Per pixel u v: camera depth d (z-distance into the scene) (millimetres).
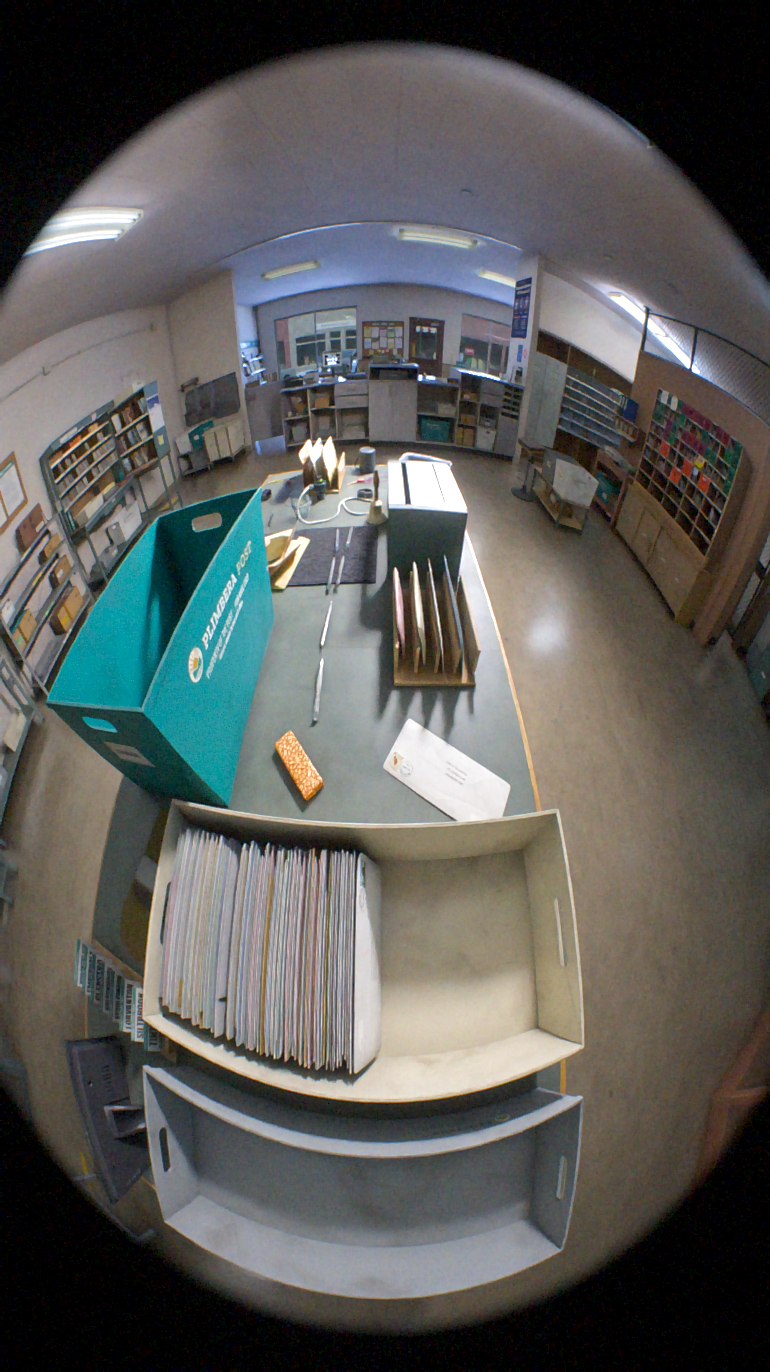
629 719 1548
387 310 5656
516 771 539
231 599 478
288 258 2566
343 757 555
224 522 576
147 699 258
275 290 4174
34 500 1127
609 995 766
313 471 1123
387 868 448
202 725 396
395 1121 229
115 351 1603
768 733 1340
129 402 1940
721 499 1239
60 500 1469
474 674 650
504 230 1506
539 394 3569
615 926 935
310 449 1195
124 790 478
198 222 760
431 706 617
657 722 1528
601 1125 387
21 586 1174
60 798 1105
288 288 4303
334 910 334
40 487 1171
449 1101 249
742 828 951
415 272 3933
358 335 6165
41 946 524
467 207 1244
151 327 2069
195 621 362
